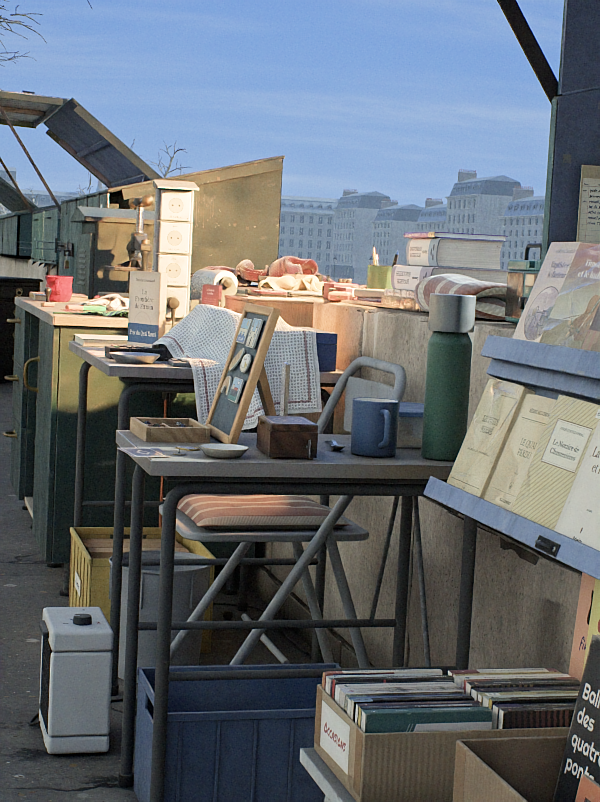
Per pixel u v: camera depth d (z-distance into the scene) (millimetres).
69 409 4175
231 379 2676
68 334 4152
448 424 2512
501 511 1965
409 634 3132
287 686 2796
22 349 5202
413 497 2626
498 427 2136
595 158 2237
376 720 1936
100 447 4208
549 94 2229
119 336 3993
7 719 3117
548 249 2222
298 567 2886
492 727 2007
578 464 1878
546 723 1991
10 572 4524
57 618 2975
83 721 2901
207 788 2493
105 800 2686
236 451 2403
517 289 2788
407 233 3454
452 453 2519
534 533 1855
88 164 11426
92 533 4031
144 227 5824
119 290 5825
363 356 3203
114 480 4228
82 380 4000
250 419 3304
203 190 6502
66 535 4210
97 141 10169
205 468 2370
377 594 2822
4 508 5625
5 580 4413
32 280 10898
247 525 2897
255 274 5239
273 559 3388
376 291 3646
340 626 2837
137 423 2650
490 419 2171
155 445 2535
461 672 2159
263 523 2909
